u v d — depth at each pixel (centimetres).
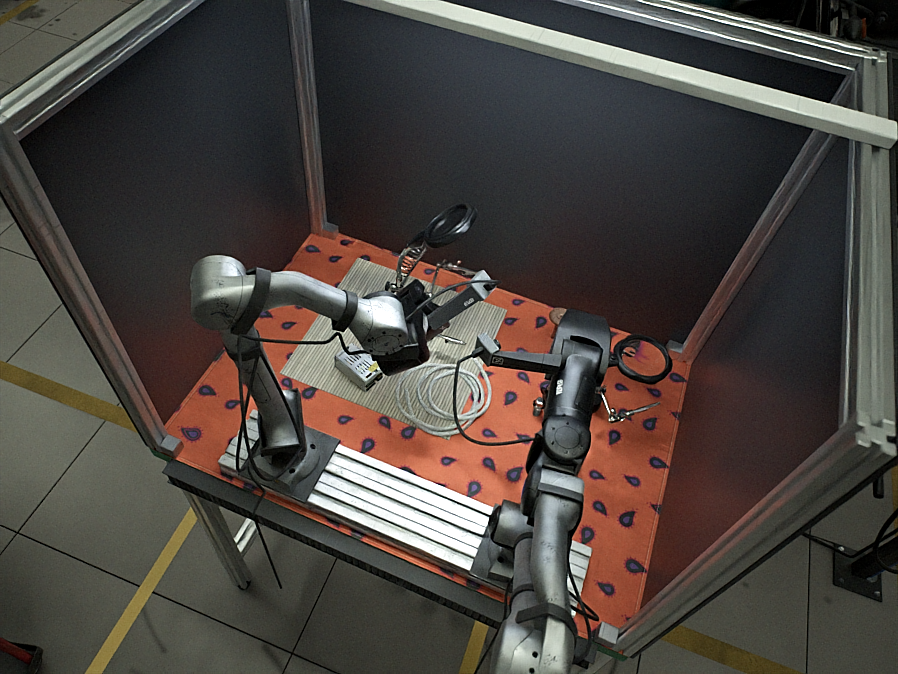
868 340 58.8
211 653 181.9
